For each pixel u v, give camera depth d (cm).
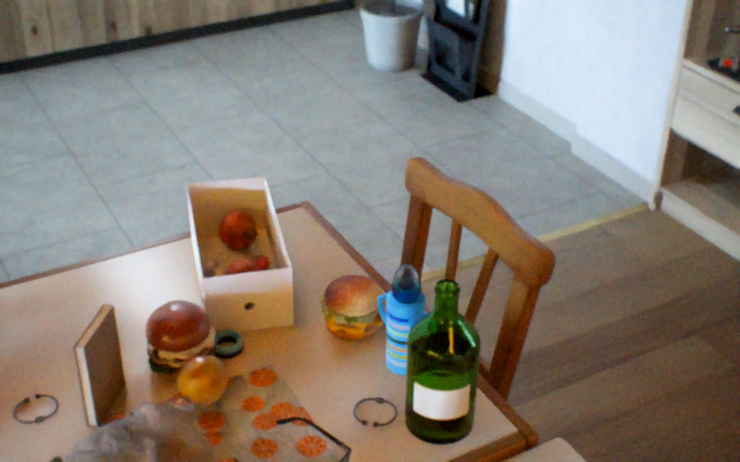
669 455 258.7
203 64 465.8
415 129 412.1
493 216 188.6
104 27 463.9
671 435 264.8
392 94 440.2
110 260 195.2
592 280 323.6
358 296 172.2
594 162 385.9
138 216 353.9
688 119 333.8
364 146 399.3
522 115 423.8
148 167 383.5
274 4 501.8
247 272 179.8
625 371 286.3
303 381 166.1
